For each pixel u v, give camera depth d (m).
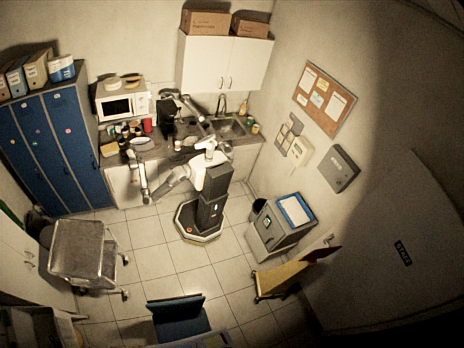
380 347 1.695
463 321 1.054
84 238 1.517
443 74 0.680
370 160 1.370
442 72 0.681
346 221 1.510
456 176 0.743
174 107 2.233
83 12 1.270
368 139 1.352
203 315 1.654
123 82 1.873
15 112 1.209
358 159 1.474
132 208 2.743
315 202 2.018
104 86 1.733
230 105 2.772
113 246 1.944
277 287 1.918
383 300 1.143
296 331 1.958
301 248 2.324
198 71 1.923
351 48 1.246
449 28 0.501
